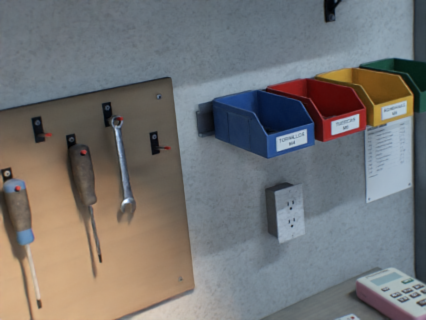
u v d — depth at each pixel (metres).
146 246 1.222
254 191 1.360
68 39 1.083
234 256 1.365
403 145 1.577
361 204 1.543
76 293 1.162
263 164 1.359
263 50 1.302
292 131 1.143
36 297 1.066
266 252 1.411
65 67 1.090
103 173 1.145
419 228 1.648
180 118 1.229
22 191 1.026
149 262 1.232
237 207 1.344
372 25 1.449
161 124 1.188
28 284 1.110
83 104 1.100
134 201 1.143
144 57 1.164
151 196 1.206
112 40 1.125
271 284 1.437
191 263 1.286
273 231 1.374
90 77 1.116
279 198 1.332
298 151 1.405
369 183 1.539
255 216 1.375
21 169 1.065
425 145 1.569
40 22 1.054
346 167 1.493
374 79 1.364
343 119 1.201
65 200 1.116
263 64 1.309
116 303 1.211
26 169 1.069
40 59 1.065
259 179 1.361
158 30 1.168
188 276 1.288
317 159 1.439
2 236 1.070
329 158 1.458
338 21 1.394
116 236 1.183
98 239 1.109
